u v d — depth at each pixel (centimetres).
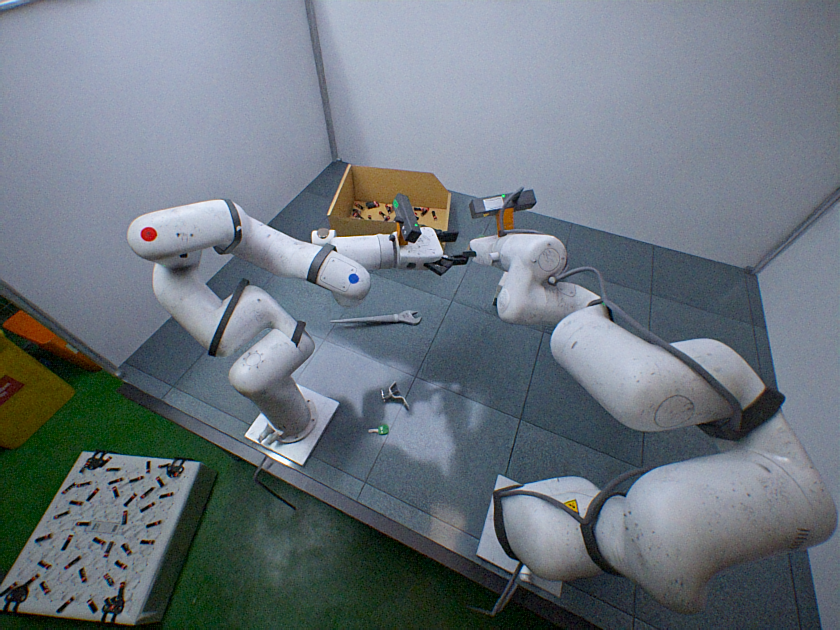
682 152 114.1
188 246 64.8
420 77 129.9
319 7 126.6
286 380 80.9
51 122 74.7
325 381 104.0
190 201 110.0
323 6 125.8
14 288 78.0
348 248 77.1
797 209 112.6
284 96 131.0
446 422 97.1
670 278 129.2
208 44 99.4
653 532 30.8
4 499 163.8
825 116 95.3
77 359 188.3
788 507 30.7
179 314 69.5
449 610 142.0
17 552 151.9
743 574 77.8
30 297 81.1
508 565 77.3
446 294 123.8
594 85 110.7
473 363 107.9
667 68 101.1
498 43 112.9
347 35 129.6
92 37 76.3
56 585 131.0
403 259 79.7
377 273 129.3
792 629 72.5
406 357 108.9
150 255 63.6
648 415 35.3
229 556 151.8
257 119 123.2
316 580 147.2
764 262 126.0
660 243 138.2
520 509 50.2
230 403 99.8
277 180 141.8
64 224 82.5
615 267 132.2
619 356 38.5
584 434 95.5
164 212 64.4
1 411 164.6
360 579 147.5
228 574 148.1
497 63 117.0
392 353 109.7
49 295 84.3
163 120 95.0
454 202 154.3
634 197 129.8
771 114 99.3
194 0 92.4
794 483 31.7
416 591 145.4
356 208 150.5
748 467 33.1
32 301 81.7
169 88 93.8
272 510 162.1
